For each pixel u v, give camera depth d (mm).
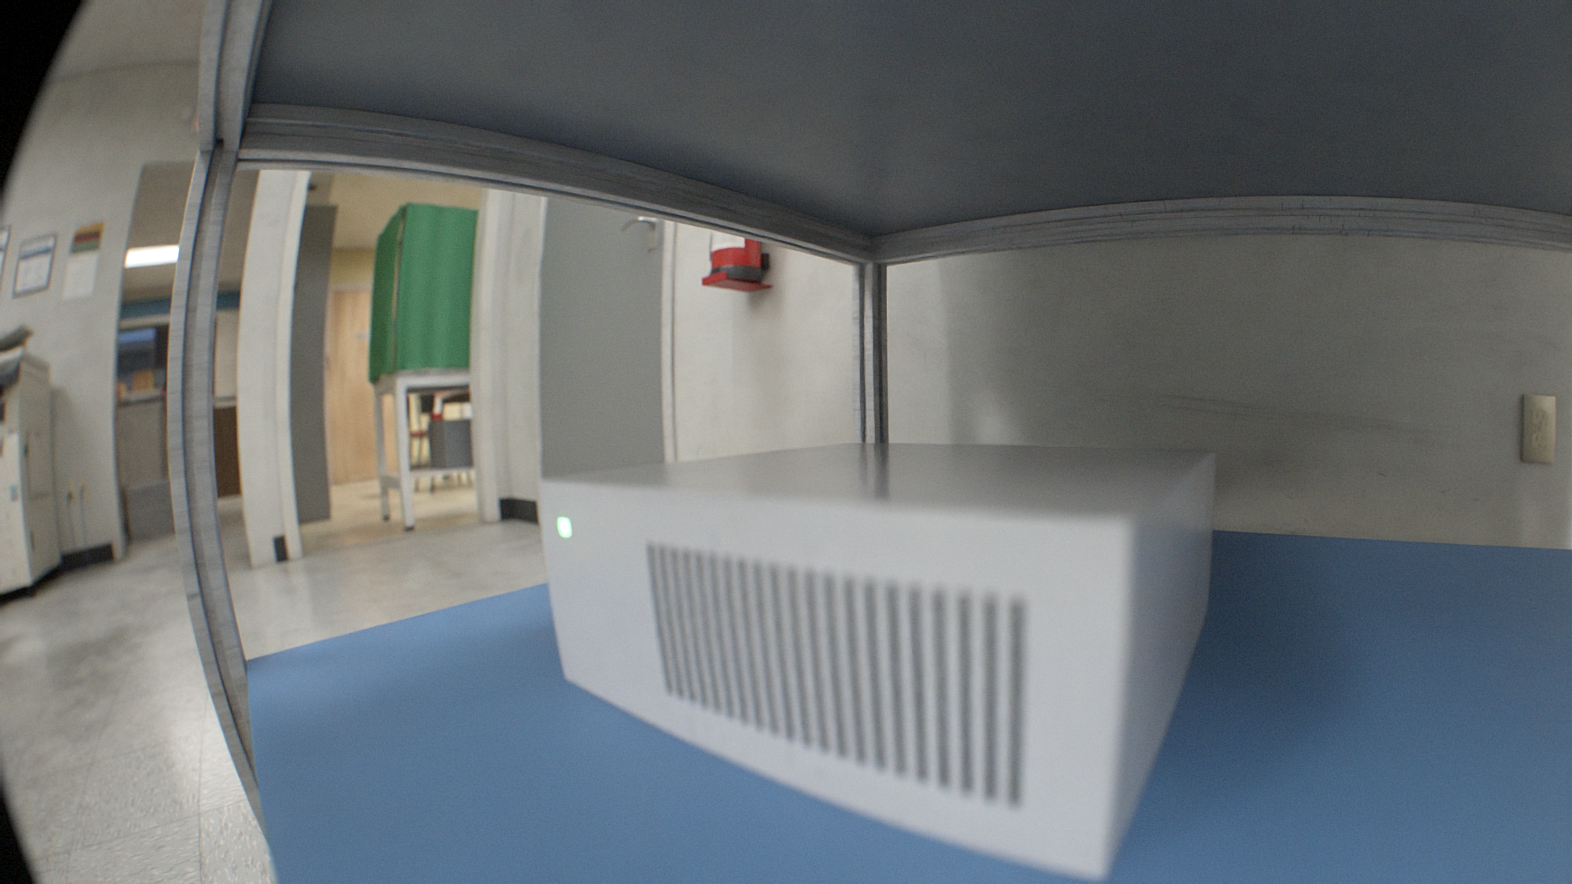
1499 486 837
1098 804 207
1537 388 781
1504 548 664
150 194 1311
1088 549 199
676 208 687
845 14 387
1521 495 817
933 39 434
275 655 306
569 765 271
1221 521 1088
